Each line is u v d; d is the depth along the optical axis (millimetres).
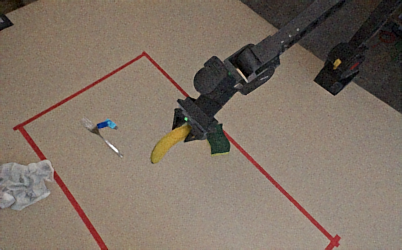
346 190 843
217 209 803
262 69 552
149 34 1104
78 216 787
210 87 521
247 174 853
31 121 915
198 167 859
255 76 539
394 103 1949
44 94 962
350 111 967
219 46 1088
